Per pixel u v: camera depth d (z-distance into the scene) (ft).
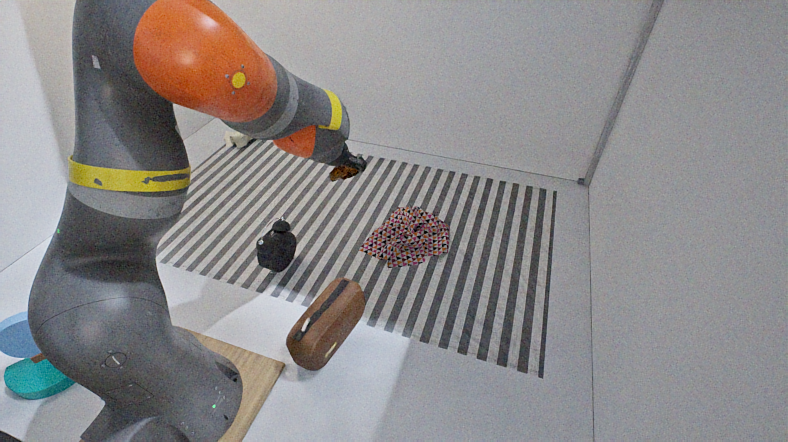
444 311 3.449
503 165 5.010
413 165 5.078
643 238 2.622
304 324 2.883
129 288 1.890
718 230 1.761
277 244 3.528
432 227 4.179
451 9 4.053
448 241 3.979
